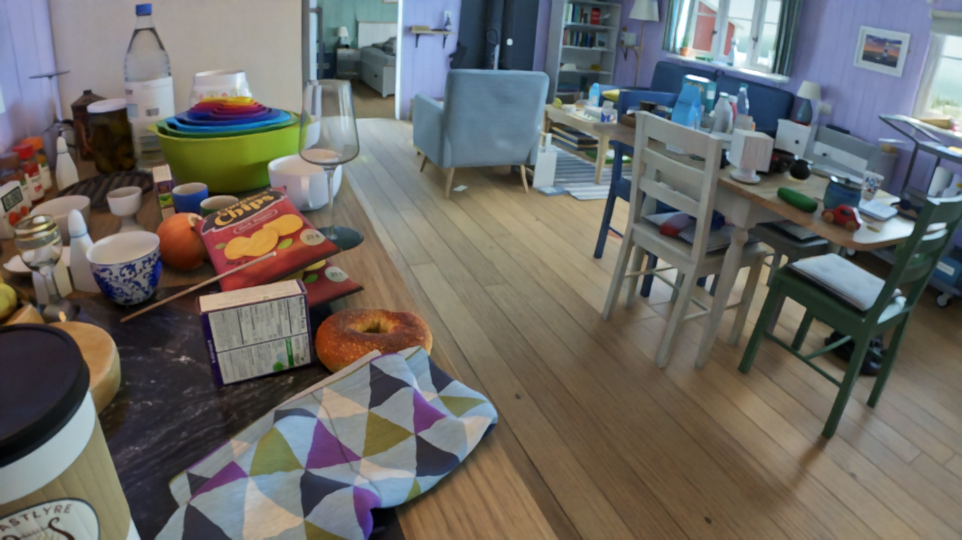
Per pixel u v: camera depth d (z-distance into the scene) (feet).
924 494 4.356
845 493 4.468
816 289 5.350
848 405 5.741
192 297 1.707
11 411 0.552
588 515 4.359
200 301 1.258
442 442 1.172
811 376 6.300
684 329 7.255
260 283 1.487
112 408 1.184
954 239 9.278
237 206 1.752
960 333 7.427
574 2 19.217
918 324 7.664
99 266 1.486
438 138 10.922
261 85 3.746
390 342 1.419
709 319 6.113
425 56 18.183
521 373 6.178
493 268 8.602
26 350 0.653
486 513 1.054
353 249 2.161
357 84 26.905
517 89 10.691
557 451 5.064
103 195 2.424
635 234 6.772
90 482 0.645
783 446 5.136
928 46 9.175
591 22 19.236
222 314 1.243
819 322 7.606
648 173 6.843
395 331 1.491
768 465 4.890
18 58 2.464
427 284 7.977
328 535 0.926
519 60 19.464
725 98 7.315
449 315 7.232
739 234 5.559
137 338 1.464
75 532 0.620
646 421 5.509
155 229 2.214
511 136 11.330
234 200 2.080
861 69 10.877
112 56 3.204
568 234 10.117
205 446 1.126
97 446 0.676
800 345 6.796
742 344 6.960
